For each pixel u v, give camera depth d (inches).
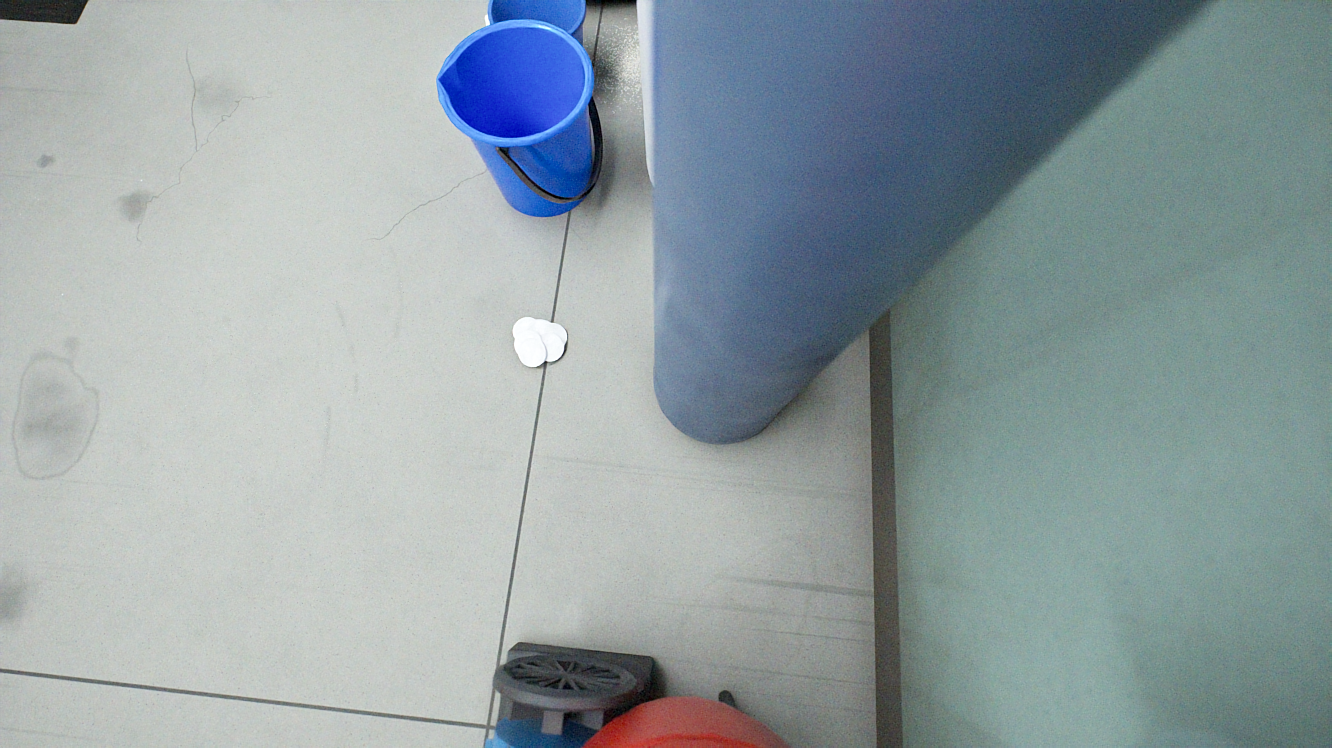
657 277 21.46
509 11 45.98
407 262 44.69
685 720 23.67
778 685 35.63
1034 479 22.20
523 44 39.63
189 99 49.63
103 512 39.24
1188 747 15.03
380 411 41.14
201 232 45.69
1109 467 18.53
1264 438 13.82
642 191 46.37
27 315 43.70
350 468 39.95
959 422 28.27
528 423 40.76
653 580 37.54
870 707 35.22
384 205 46.25
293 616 37.13
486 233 45.38
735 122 10.00
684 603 37.10
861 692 35.47
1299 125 13.67
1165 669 15.90
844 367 41.75
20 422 41.19
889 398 37.49
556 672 29.07
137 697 35.83
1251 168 14.74
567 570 37.79
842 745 34.63
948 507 28.60
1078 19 6.62
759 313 16.31
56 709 35.68
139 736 35.18
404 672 36.08
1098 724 18.05
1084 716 18.65
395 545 38.38
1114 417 18.51
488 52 39.33
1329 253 12.79
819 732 34.85
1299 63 13.79
